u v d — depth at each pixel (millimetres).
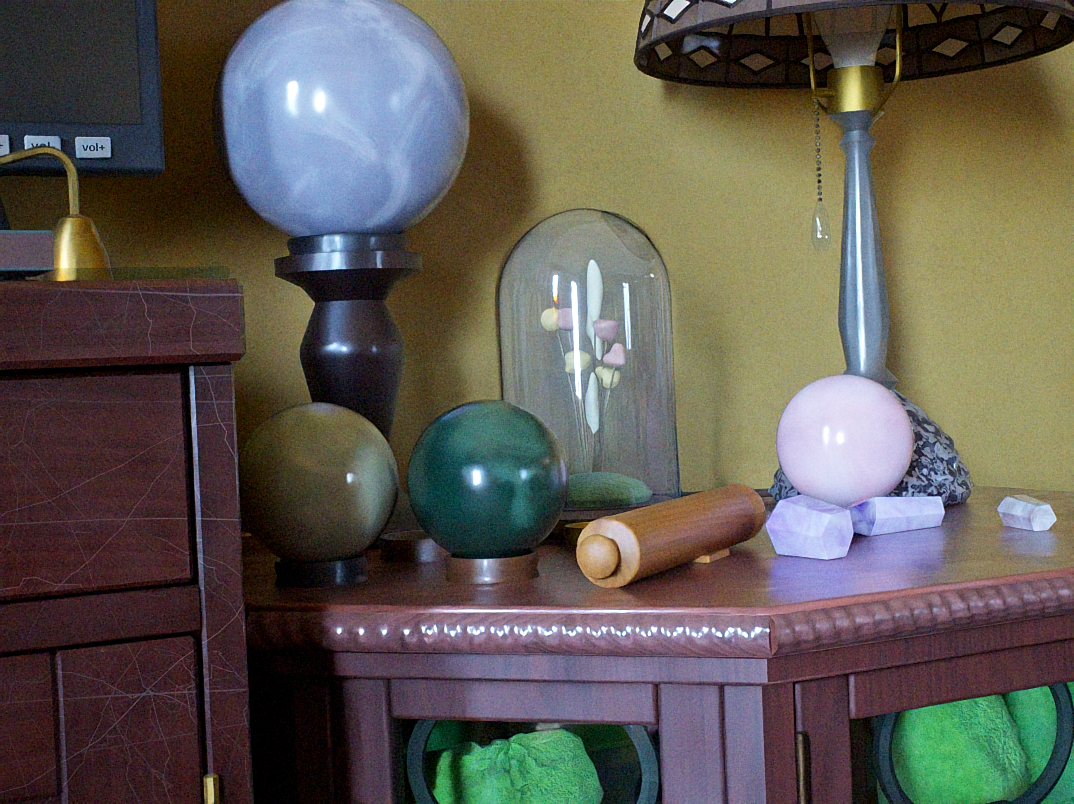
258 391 1101
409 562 901
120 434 632
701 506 840
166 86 1072
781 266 1298
